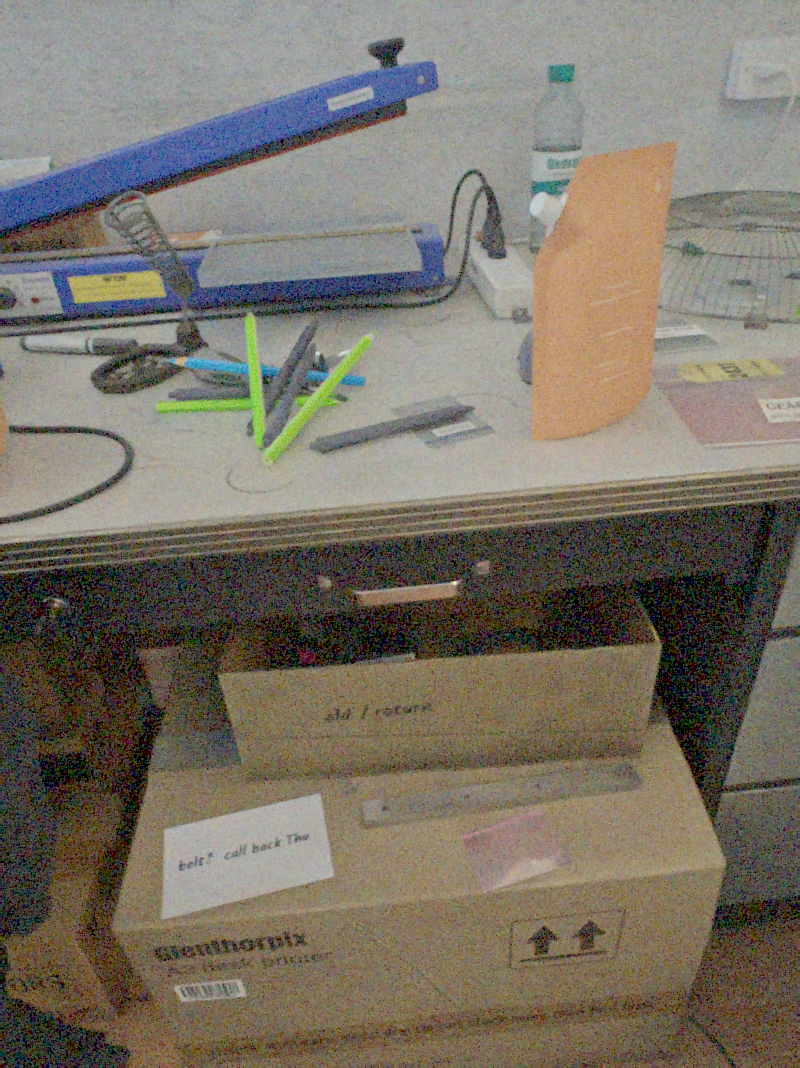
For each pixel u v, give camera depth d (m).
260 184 1.077
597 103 1.061
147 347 0.785
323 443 0.587
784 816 0.832
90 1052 0.575
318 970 0.708
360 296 0.931
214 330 0.852
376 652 0.842
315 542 0.538
